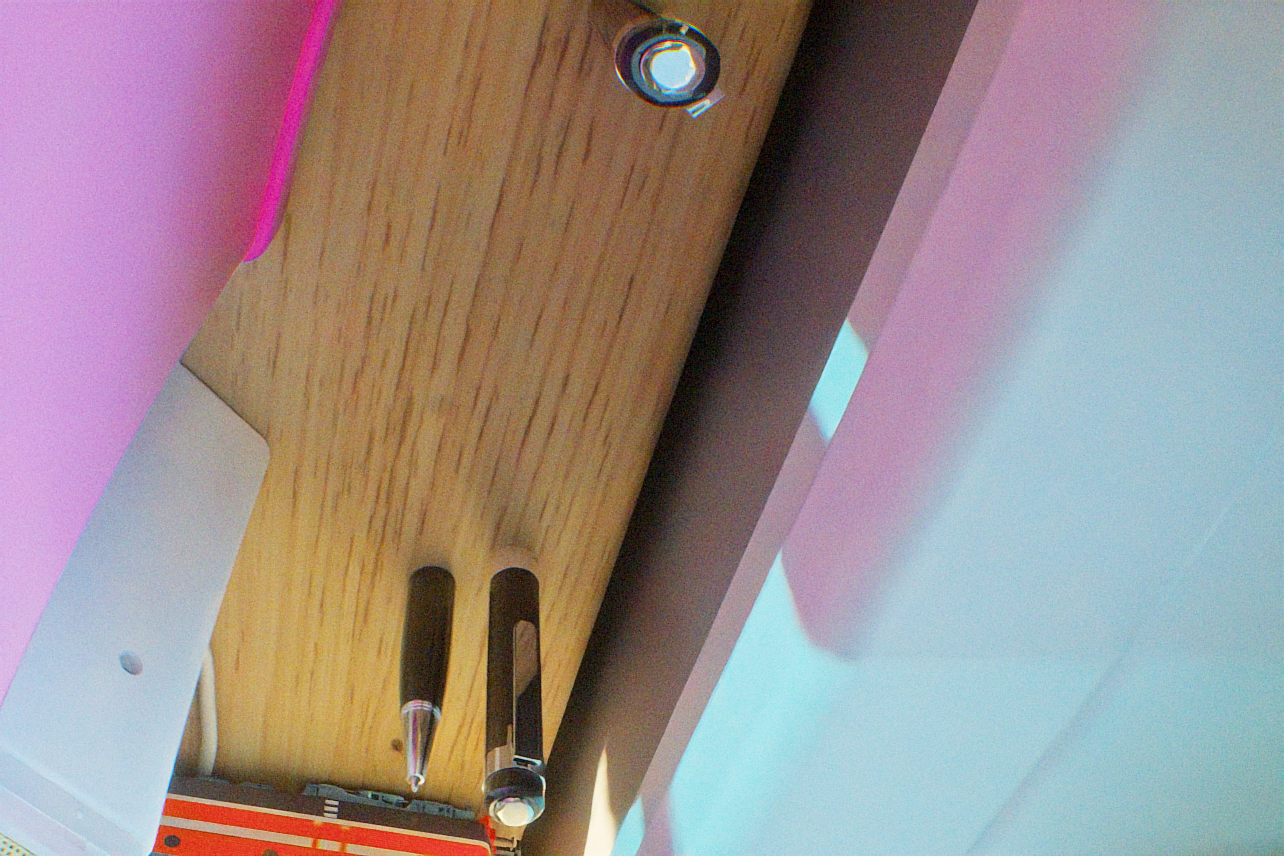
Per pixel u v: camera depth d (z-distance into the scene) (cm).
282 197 16.6
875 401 7.7
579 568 26.2
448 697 29.9
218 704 29.7
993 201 5.8
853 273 15.3
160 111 7.9
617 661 29.6
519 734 21.2
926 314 6.9
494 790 20.8
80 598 15.9
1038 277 5.7
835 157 16.0
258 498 23.9
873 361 7.8
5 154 5.0
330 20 13.4
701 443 23.5
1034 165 5.3
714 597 21.6
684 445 24.9
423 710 23.2
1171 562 7.6
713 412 22.7
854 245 15.3
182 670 17.6
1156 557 7.6
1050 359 6.2
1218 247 5.2
